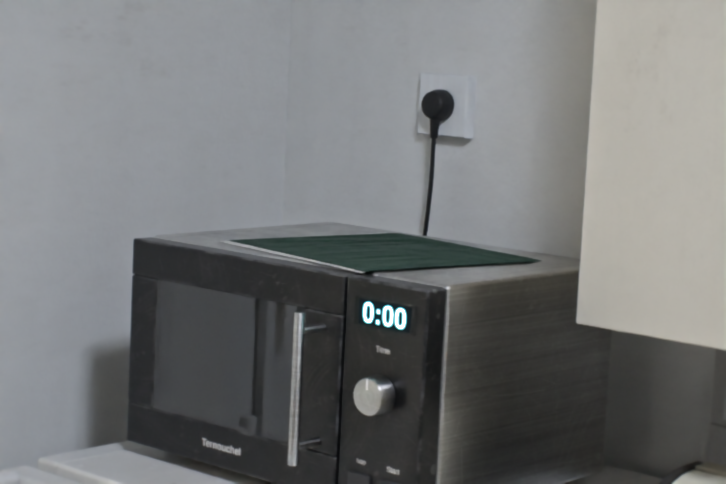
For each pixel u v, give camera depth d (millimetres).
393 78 2409
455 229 2354
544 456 1967
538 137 2255
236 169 2482
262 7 2482
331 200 2499
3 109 2166
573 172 2223
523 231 2280
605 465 2156
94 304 2314
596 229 1821
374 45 2428
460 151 2340
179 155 2397
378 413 1807
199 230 2442
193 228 2433
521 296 1897
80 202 2276
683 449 2143
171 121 2378
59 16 2214
